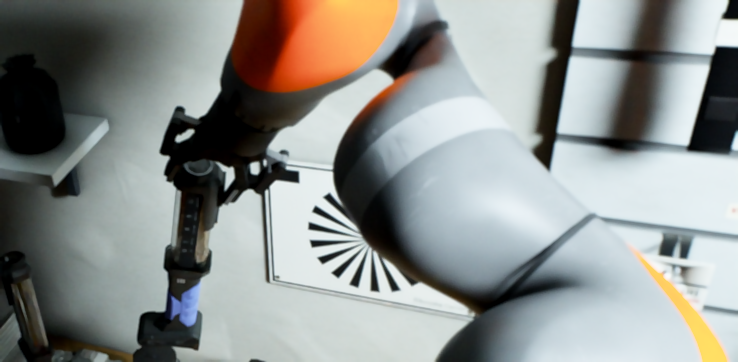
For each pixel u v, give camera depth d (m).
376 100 0.749
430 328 1.351
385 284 1.331
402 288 1.321
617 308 0.632
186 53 1.253
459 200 0.698
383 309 1.369
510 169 0.700
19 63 1.291
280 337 1.502
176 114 1.025
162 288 1.559
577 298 0.640
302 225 1.333
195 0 1.198
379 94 0.755
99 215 1.520
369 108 0.749
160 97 1.318
